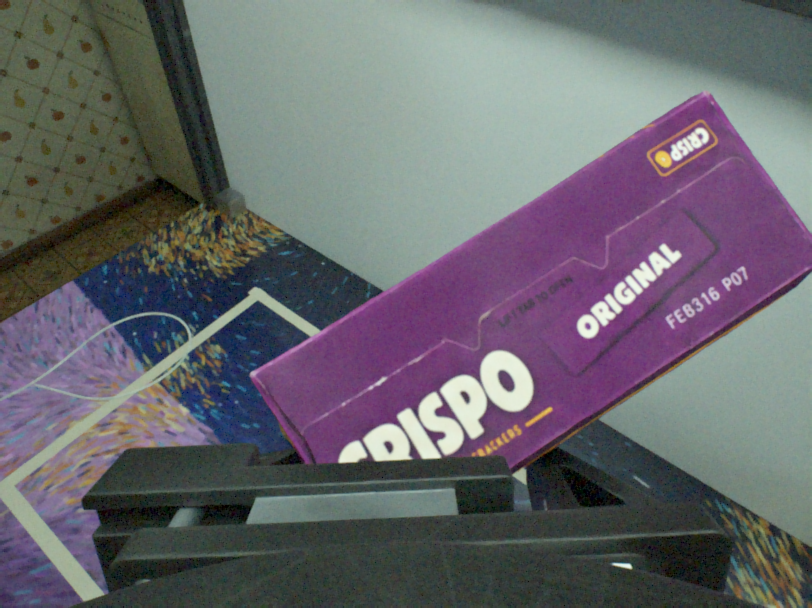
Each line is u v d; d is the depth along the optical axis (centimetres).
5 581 52.4
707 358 52.3
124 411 66.1
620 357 13.7
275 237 90.2
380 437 13.3
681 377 55.9
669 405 59.5
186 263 84.7
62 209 184.4
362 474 10.0
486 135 52.6
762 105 36.4
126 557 8.2
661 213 14.2
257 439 64.6
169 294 80.0
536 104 47.1
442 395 13.5
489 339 13.7
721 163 14.4
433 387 13.5
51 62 158.0
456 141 55.5
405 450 13.3
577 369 13.6
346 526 8.7
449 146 56.5
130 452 11.2
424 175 61.6
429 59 51.3
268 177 83.8
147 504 9.9
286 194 83.5
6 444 62.3
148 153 196.6
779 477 55.8
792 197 38.7
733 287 14.0
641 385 14.0
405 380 13.5
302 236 88.5
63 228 187.1
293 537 8.5
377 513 9.3
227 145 85.7
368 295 82.1
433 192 62.4
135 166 199.3
